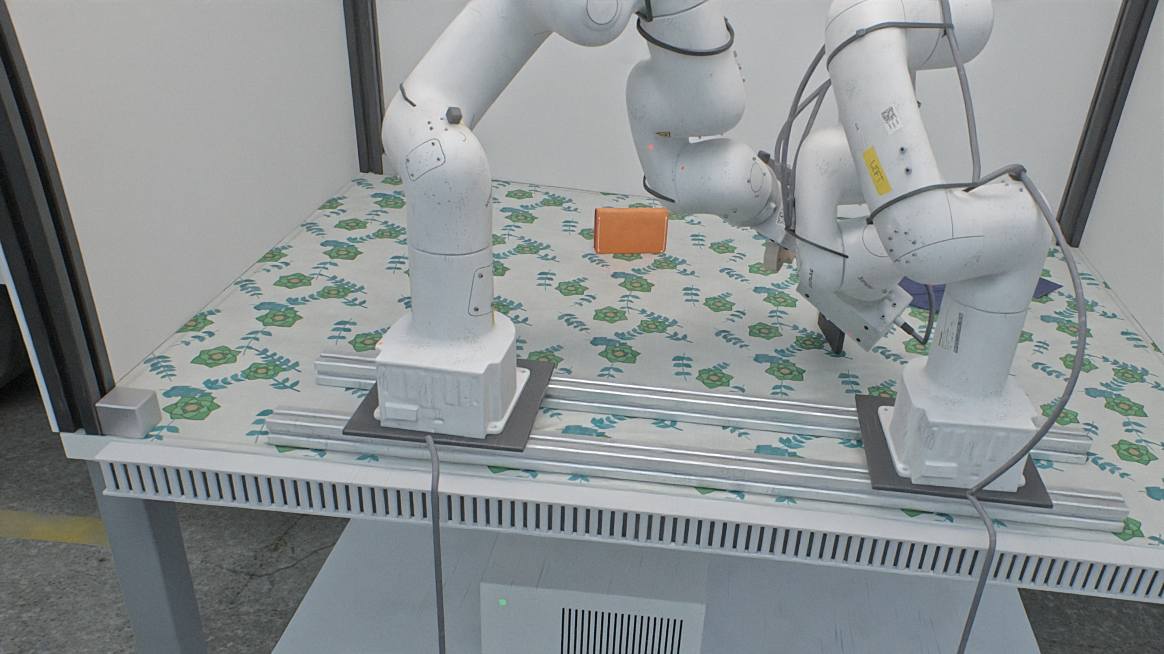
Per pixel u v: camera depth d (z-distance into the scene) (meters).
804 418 1.062
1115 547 0.957
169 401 1.018
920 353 1.275
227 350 1.118
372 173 1.673
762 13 1.545
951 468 0.933
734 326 1.294
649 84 0.954
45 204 0.848
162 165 1.083
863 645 1.613
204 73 1.151
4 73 0.795
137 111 1.029
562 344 1.205
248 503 0.954
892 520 0.958
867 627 1.650
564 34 0.862
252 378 1.071
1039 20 1.532
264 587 1.934
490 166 1.693
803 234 1.012
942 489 0.944
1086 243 1.645
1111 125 1.569
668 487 0.965
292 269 1.317
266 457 0.955
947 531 0.952
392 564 1.677
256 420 1.002
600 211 1.432
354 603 1.591
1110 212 1.562
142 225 1.056
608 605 1.427
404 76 1.623
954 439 0.920
